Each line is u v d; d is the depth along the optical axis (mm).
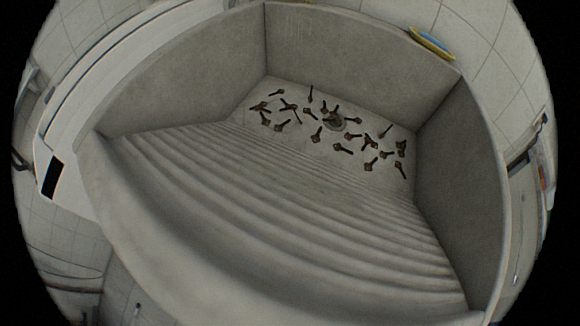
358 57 349
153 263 63
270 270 101
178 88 250
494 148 113
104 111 133
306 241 131
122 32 152
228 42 306
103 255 561
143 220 75
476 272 69
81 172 85
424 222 238
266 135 410
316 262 119
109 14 266
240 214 140
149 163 145
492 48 121
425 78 287
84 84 122
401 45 265
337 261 120
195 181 155
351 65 377
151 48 229
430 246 157
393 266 125
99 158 94
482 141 144
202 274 65
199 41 238
